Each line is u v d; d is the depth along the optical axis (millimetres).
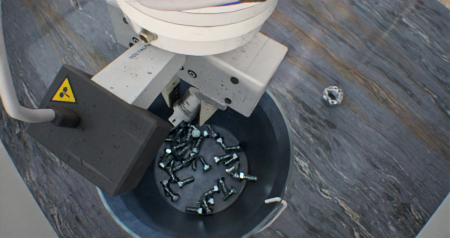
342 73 763
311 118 722
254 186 584
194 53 162
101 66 771
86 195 660
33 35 809
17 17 833
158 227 472
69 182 669
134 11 140
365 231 632
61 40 801
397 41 799
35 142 701
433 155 689
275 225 640
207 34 143
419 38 804
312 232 634
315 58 778
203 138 690
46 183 667
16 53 789
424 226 630
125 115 145
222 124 694
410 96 742
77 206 651
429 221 629
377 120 720
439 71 768
